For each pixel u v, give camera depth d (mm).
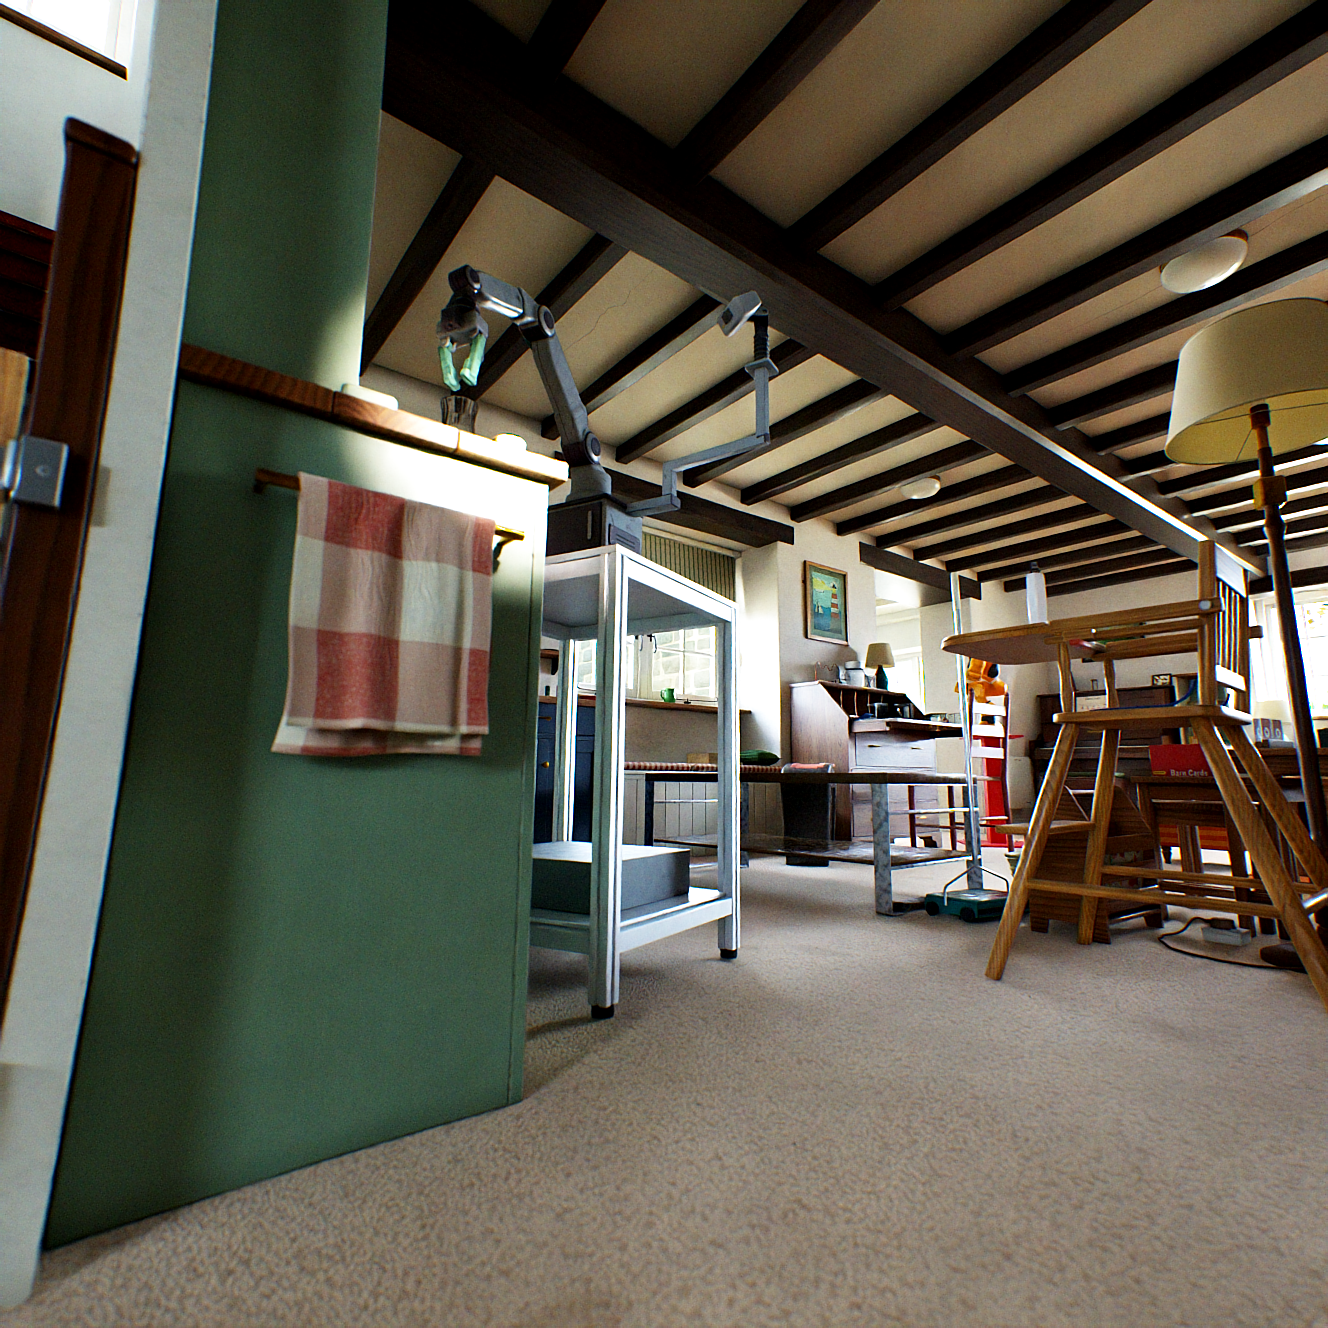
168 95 763
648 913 1426
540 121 1802
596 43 1810
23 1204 597
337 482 831
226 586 795
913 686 8338
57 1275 621
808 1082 996
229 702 782
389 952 851
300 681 779
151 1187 697
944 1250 650
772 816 4307
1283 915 1235
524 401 3517
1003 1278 618
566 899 1431
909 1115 903
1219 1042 1189
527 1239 656
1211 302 2647
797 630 4734
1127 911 2046
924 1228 680
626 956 1692
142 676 739
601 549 1399
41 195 2562
